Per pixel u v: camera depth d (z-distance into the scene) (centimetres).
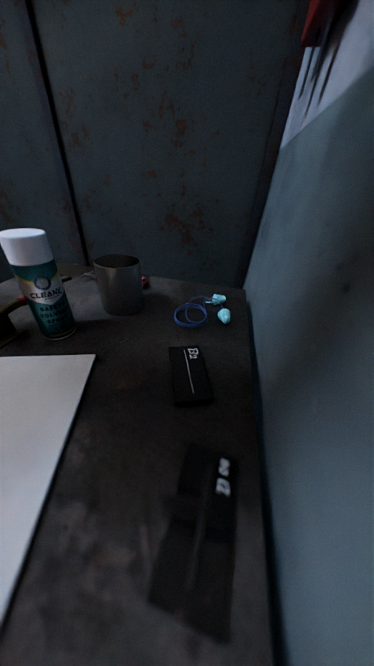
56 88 64.2
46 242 30.7
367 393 12.3
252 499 20.5
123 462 22.5
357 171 17.7
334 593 12.0
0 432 23.6
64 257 99.8
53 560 16.5
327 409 15.8
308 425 18.0
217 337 42.1
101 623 14.3
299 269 26.9
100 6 52.8
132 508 19.4
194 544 17.0
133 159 70.3
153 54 55.5
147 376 32.6
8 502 18.7
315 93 34.1
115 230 86.2
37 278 31.1
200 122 61.1
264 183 64.7
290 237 33.4
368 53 19.4
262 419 30.7
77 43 57.5
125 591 15.5
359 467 11.9
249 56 52.0
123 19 53.2
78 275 63.7
